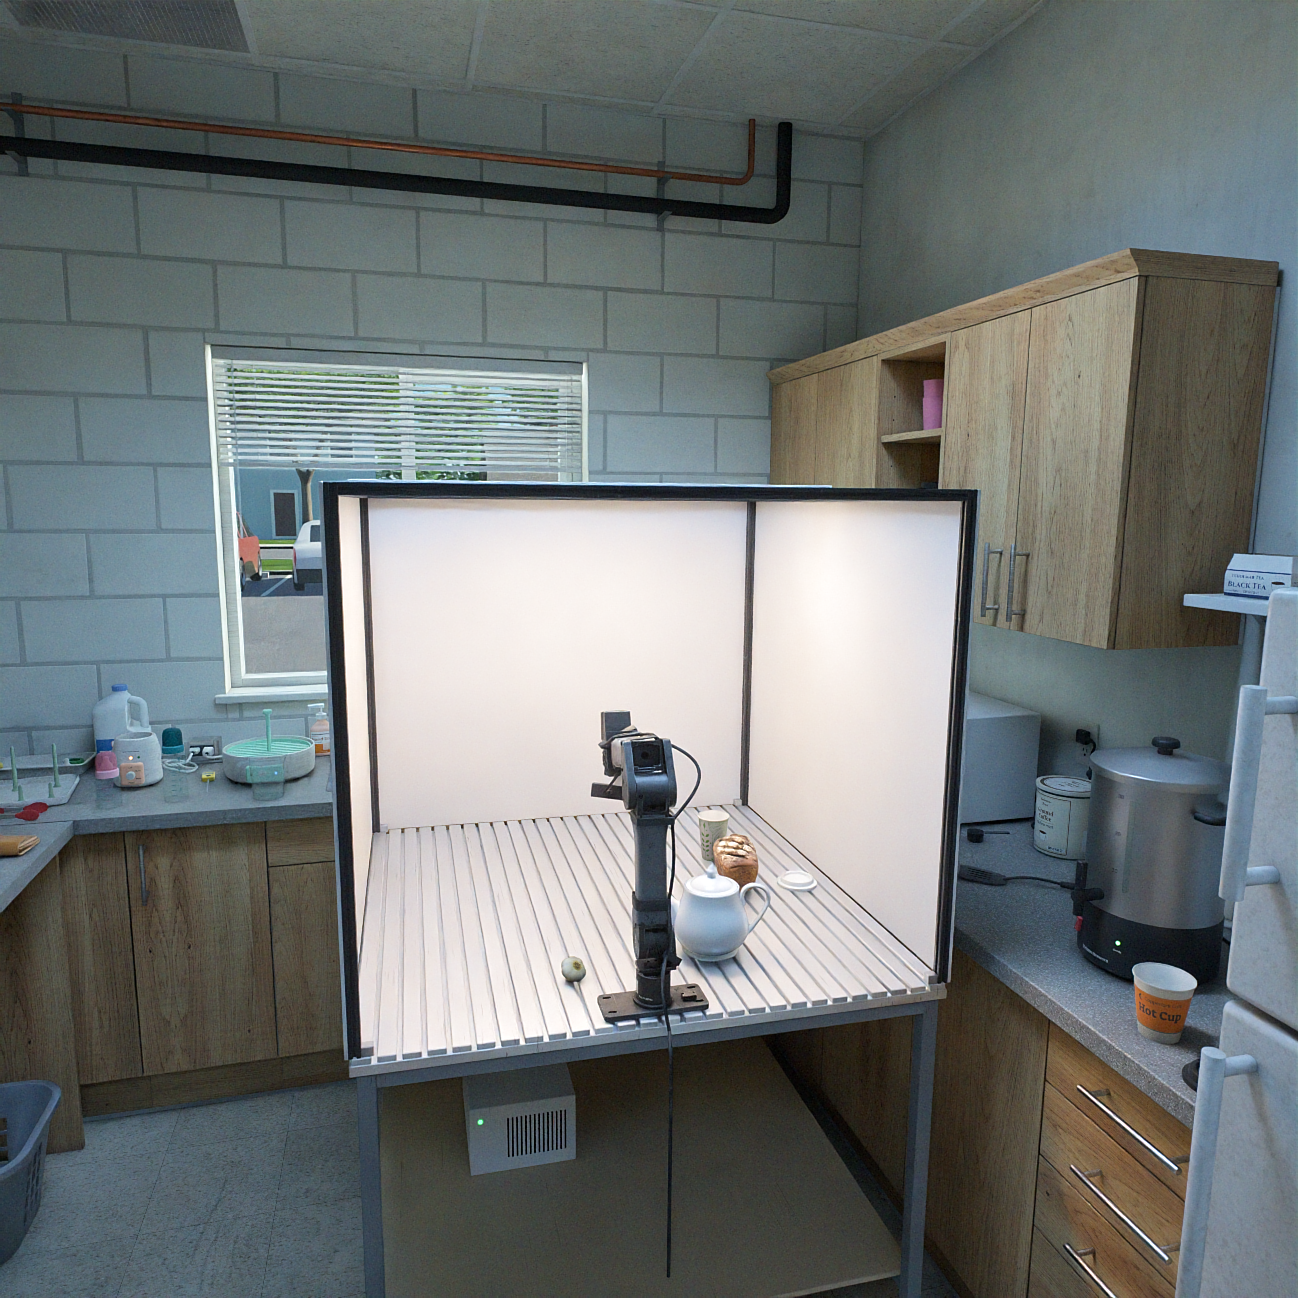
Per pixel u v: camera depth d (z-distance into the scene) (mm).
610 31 2565
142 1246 2189
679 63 2749
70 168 2715
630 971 1764
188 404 2887
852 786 2085
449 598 2466
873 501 1952
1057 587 1947
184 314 2847
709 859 2312
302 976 2660
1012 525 2082
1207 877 1562
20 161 2662
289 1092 2764
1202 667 2003
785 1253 1896
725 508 2611
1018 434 2052
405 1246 1906
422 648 2468
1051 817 2193
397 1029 1567
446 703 2505
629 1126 2279
